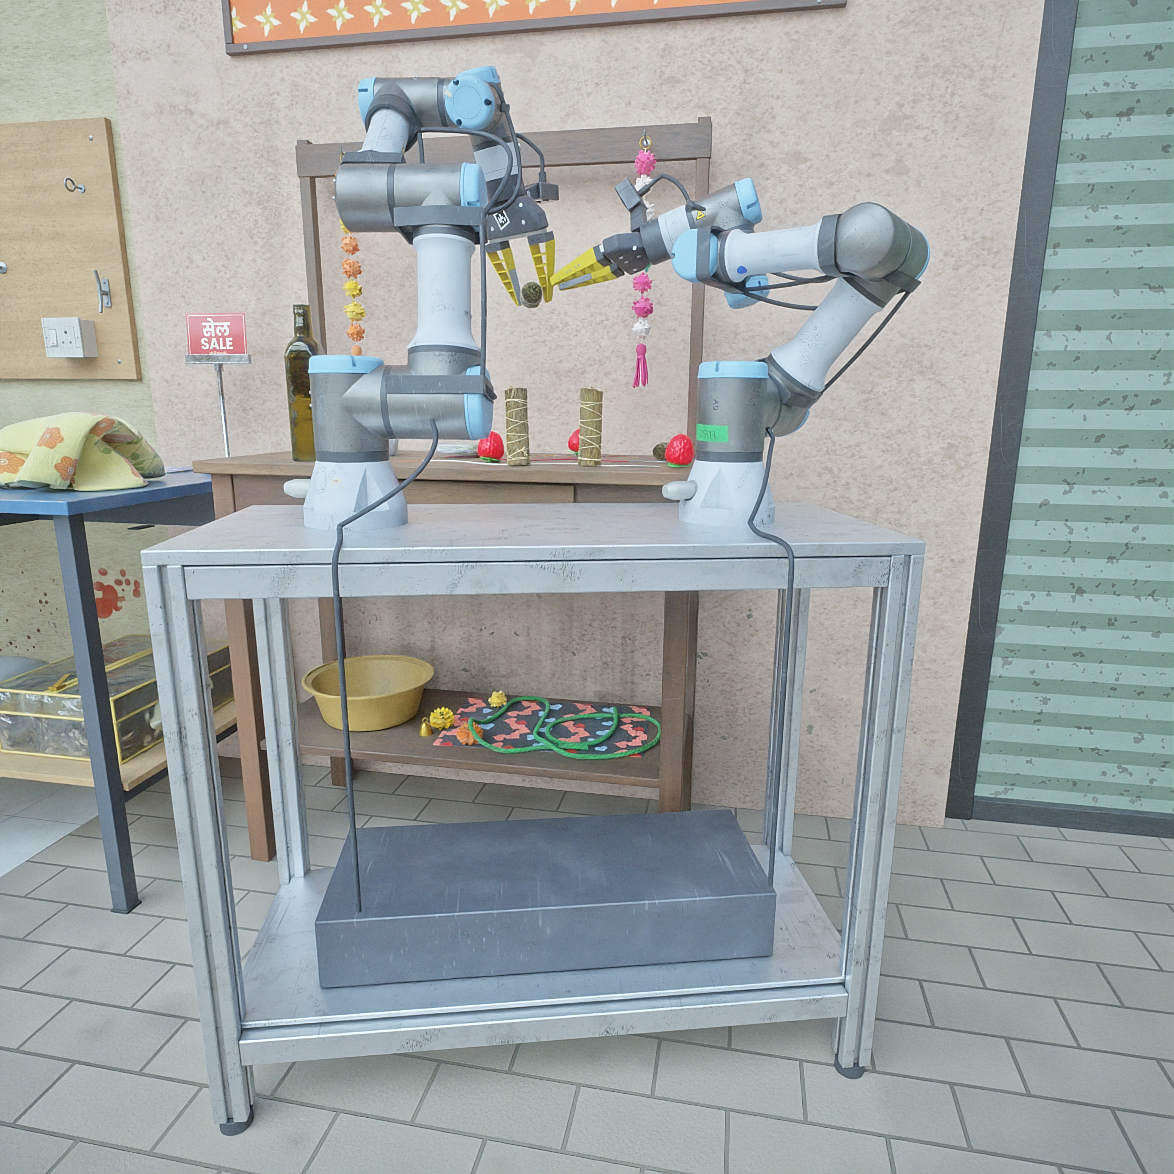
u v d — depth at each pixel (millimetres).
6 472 1329
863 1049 1059
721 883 1089
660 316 1579
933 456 1542
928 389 1517
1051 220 1477
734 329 1558
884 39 1401
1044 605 1634
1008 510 1581
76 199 1736
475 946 1035
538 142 1490
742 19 1435
